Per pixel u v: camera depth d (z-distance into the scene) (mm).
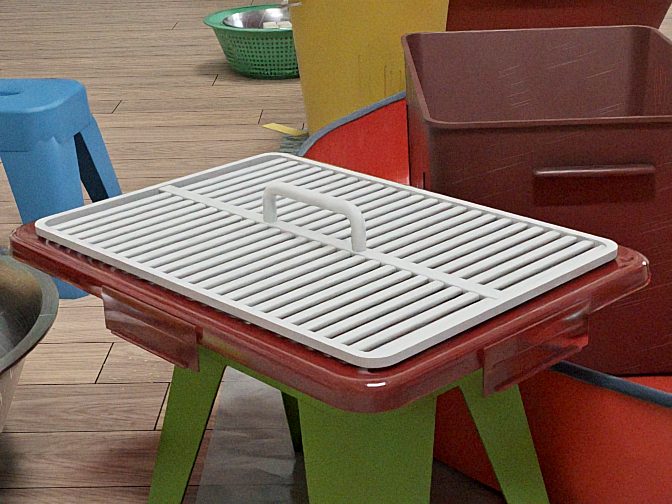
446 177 1060
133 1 3126
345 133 1536
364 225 853
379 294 789
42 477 1012
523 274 813
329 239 881
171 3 3081
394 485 763
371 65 1686
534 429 910
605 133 1045
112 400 1132
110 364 1202
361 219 851
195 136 1947
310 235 890
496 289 796
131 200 987
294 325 744
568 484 903
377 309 767
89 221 943
